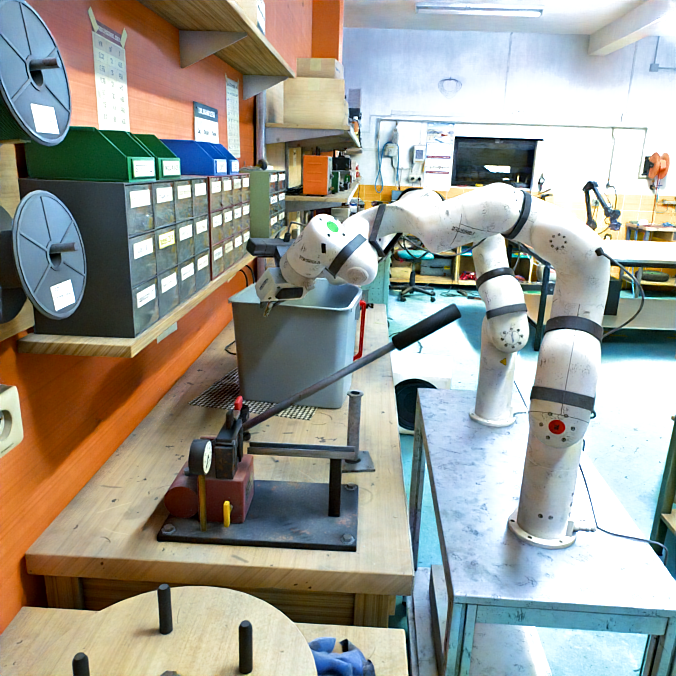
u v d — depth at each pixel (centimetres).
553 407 96.2
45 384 96.6
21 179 83.8
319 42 477.1
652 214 744.5
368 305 249.0
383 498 108.1
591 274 95.2
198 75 173.1
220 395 152.3
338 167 463.0
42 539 93.4
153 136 105.8
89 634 67.9
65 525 97.2
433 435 153.3
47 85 70.2
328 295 168.8
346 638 84.7
